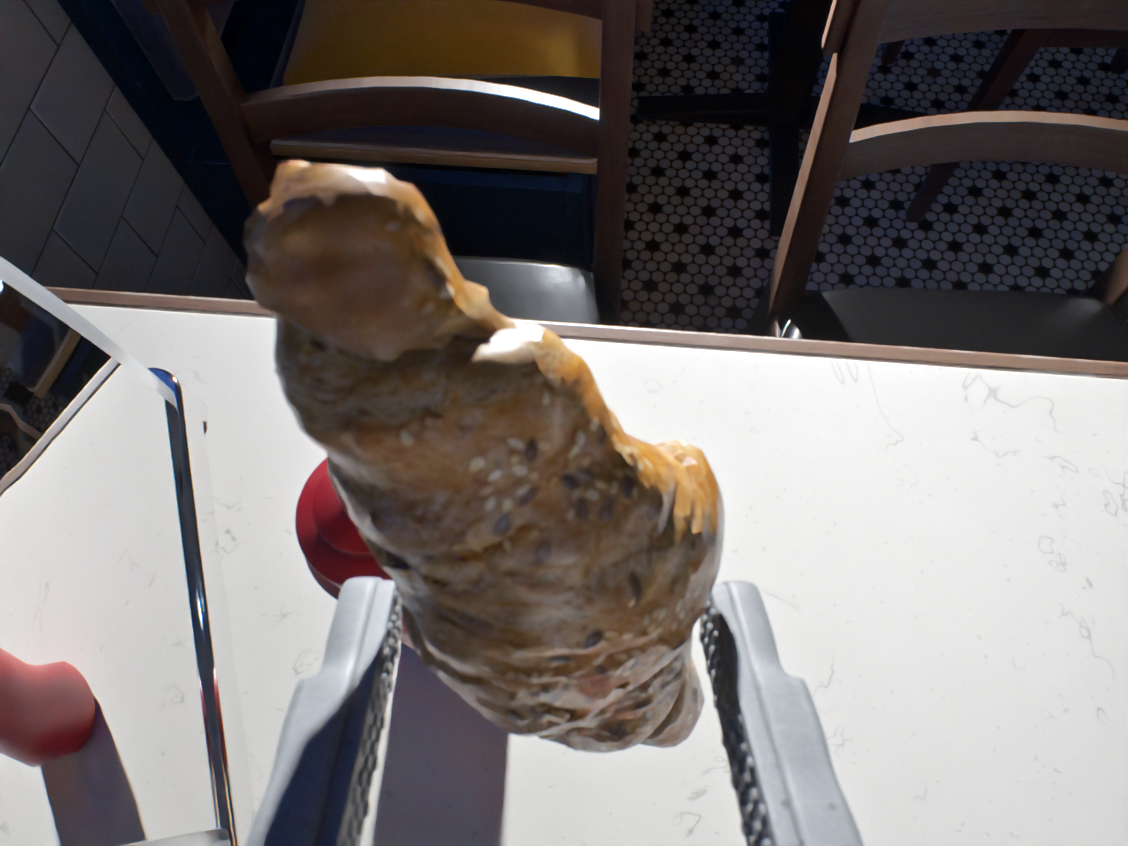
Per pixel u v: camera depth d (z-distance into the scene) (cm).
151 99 85.6
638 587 13.0
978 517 40.8
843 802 12.2
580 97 89.9
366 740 12.9
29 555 26.3
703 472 15.3
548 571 12.5
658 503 13.4
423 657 15.1
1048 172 143.1
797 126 141.6
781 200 137.2
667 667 16.1
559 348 12.5
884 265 135.5
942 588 39.4
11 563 25.4
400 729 37.1
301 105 71.5
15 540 25.9
